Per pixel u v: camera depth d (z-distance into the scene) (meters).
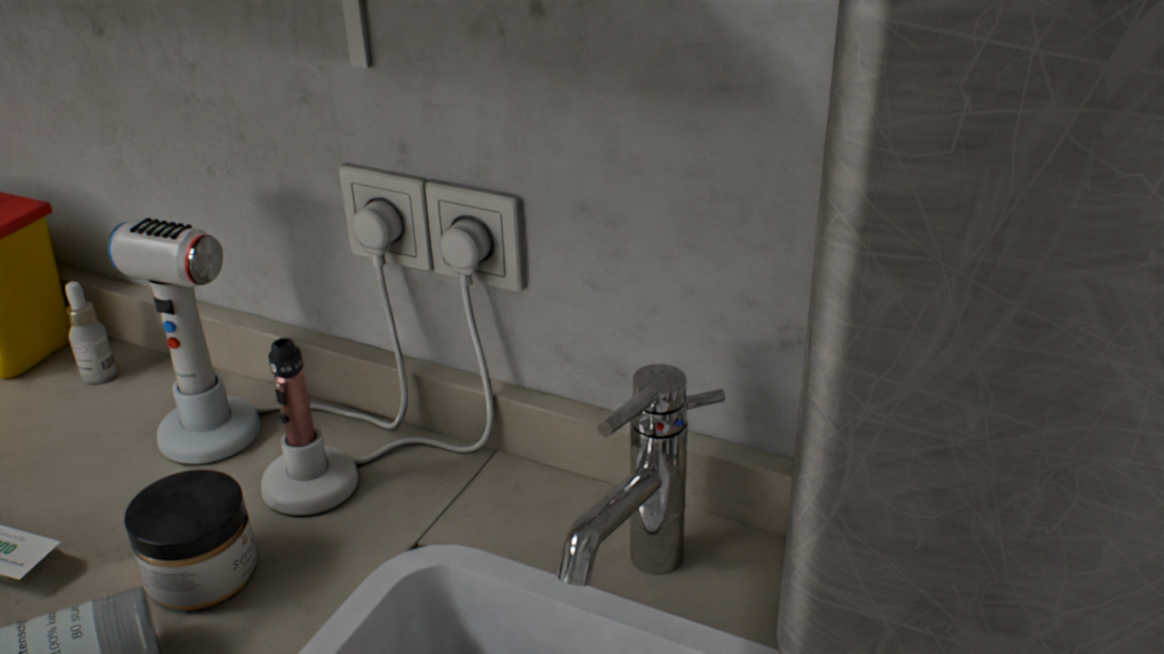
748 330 0.821
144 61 0.966
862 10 0.192
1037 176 0.190
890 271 0.211
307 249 0.990
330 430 1.002
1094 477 0.213
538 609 0.821
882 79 0.194
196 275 0.877
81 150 1.063
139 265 0.884
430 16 0.812
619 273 0.848
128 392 1.061
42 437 1.002
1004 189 0.194
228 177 0.990
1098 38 0.176
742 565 0.842
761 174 0.754
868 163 0.203
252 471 0.953
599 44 0.761
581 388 0.924
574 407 0.922
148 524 0.792
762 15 0.700
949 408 0.220
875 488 0.238
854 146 0.204
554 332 0.907
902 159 0.200
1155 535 0.214
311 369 1.029
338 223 0.957
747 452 0.865
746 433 0.869
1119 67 0.176
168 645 0.786
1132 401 0.202
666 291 0.837
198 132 0.979
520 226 0.866
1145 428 0.204
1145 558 0.217
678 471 0.789
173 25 0.930
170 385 1.070
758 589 0.821
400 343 0.995
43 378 1.085
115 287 1.118
